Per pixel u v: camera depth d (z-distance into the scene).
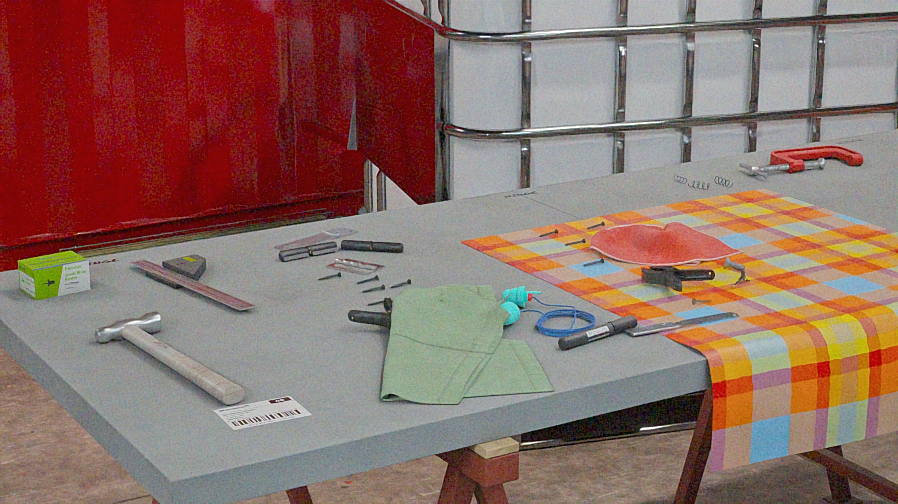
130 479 3.791
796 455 3.893
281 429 2.030
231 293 2.524
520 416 2.117
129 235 4.921
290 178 5.119
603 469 3.828
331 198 5.229
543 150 3.760
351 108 5.139
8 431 4.055
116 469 3.843
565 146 3.772
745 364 2.273
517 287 2.543
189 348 2.299
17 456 3.914
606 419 4.106
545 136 3.716
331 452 1.988
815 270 2.610
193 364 2.179
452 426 2.067
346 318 2.413
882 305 2.436
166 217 4.925
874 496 3.680
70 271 2.520
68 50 4.651
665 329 2.348
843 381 2.357
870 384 2.384
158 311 2.447
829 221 2.870
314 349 2.293
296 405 2.101
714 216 2.904
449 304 2.406
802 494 3.694
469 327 2.360
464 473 2.129
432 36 3.756
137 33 4.771
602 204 2.985
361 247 2.721
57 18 4.619
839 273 2.595
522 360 2.241
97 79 4.724
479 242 2.765
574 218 2.901
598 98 3.763
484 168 3.759
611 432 4.030
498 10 3.654
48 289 2.506
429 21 3.791
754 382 2.280
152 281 2.582
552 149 3.765
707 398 3.386
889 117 3.985
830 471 3.615
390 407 2.094
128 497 3.701
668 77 3.797
